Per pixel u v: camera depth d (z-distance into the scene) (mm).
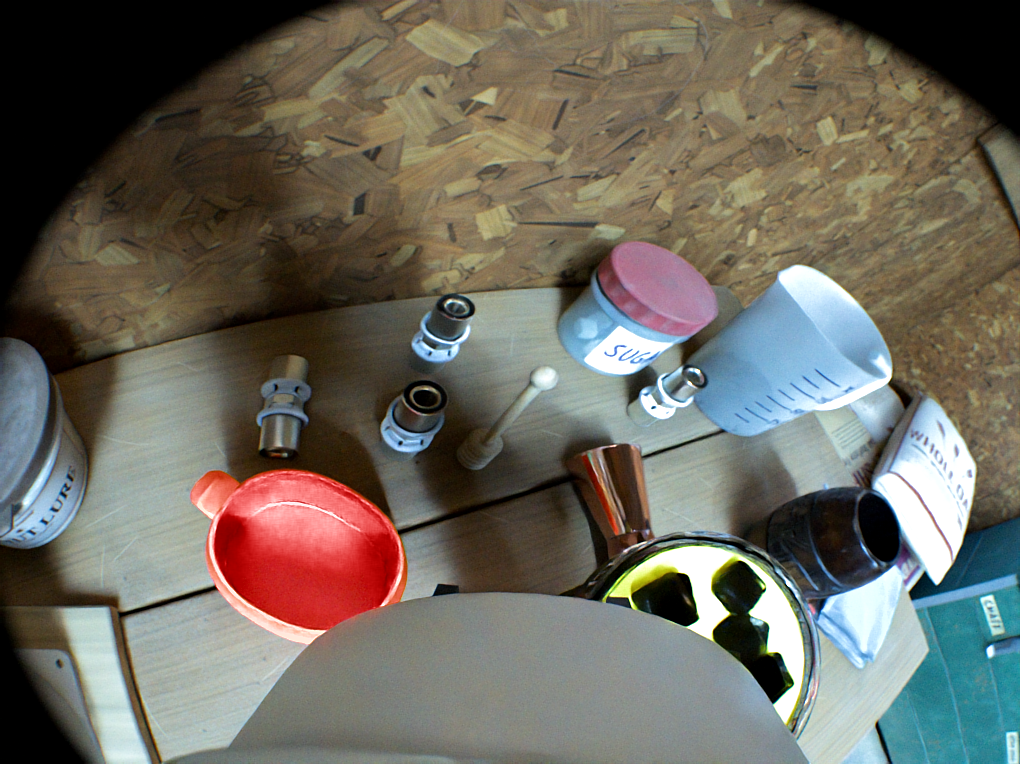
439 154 224
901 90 232
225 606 217
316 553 251
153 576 203
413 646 54
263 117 145
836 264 613
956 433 1264
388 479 289
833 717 359
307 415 281
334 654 55
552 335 393
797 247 517
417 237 292
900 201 451
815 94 238
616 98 218
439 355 308
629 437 383
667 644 61
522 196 290
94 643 158
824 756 338
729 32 170
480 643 55
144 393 235
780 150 309
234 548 230
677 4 144
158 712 172
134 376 234
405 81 161
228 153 155
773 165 330
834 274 654
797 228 465
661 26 161
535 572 305
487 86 183
